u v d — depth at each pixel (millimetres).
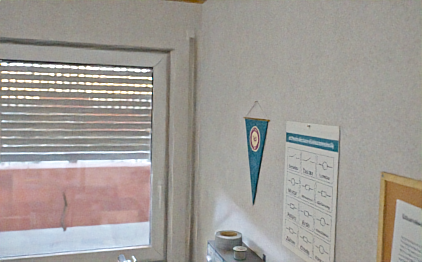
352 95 1052
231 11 1899
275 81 1467
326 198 1151
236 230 1821
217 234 1687
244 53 1745
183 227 2406
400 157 893
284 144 1399
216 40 2106
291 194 1341
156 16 2279
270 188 1500
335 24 1124
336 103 1117
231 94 1892
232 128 1877
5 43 2168
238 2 1815
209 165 2206
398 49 900
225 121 1968
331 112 1139
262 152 1567
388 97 929
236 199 1824
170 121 2440
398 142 899
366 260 996
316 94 1212
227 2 1951
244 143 1739
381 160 949
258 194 1600
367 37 998
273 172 1477
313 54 1229
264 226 1546
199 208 2384
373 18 978
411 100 864
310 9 1246
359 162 1024
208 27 2239
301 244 1279
